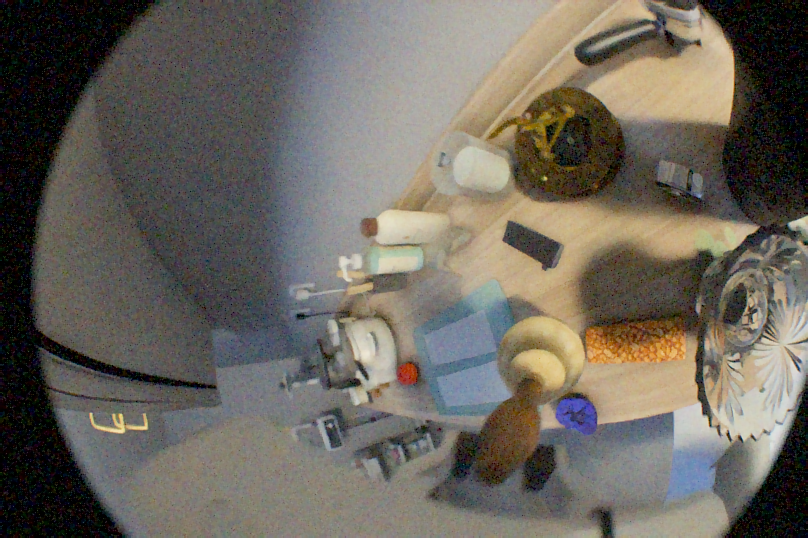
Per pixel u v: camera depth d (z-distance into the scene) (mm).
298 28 125
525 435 75
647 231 175
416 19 154
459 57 214
